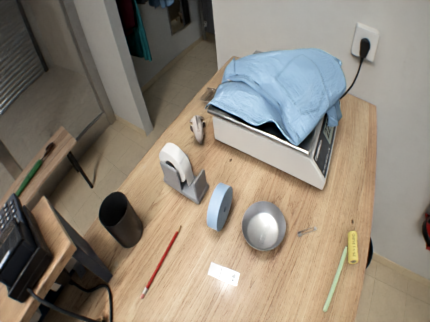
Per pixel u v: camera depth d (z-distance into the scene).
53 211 0.351
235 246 0.472
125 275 0.450
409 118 0.628
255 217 0.505
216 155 0.634
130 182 0.609
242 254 0.460
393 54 0.557
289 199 0.524
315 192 0.525
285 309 0.380
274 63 0.512
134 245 0.494
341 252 0.426
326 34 0.682
